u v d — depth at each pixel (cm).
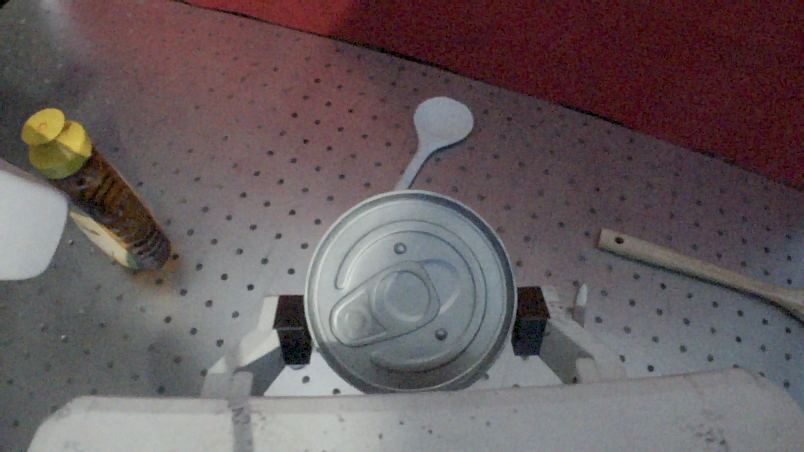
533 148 50.2
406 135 50.4
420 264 16.8
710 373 13.1
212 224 44.8
